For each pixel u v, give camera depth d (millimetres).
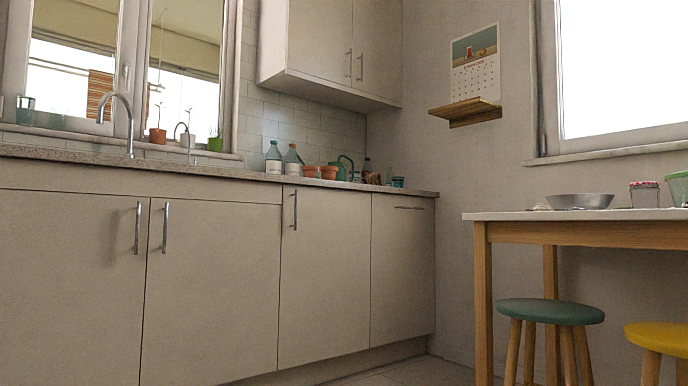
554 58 1853
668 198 1454
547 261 1689
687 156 1421
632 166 1547
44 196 1136
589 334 1621
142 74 1930
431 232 2228
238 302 1486
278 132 2310
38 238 1122
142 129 1917
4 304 1068
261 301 1545
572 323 1098
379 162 2643
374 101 2484
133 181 1284
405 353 2124
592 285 1625
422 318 2137
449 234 2178
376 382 1790
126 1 1887
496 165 1991
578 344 1237
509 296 1892
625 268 1541
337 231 1804
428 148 2332
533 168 1846
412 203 2140
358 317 1853
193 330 1376
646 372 933
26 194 1111
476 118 2084
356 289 1855
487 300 1340
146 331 1283
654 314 1462
